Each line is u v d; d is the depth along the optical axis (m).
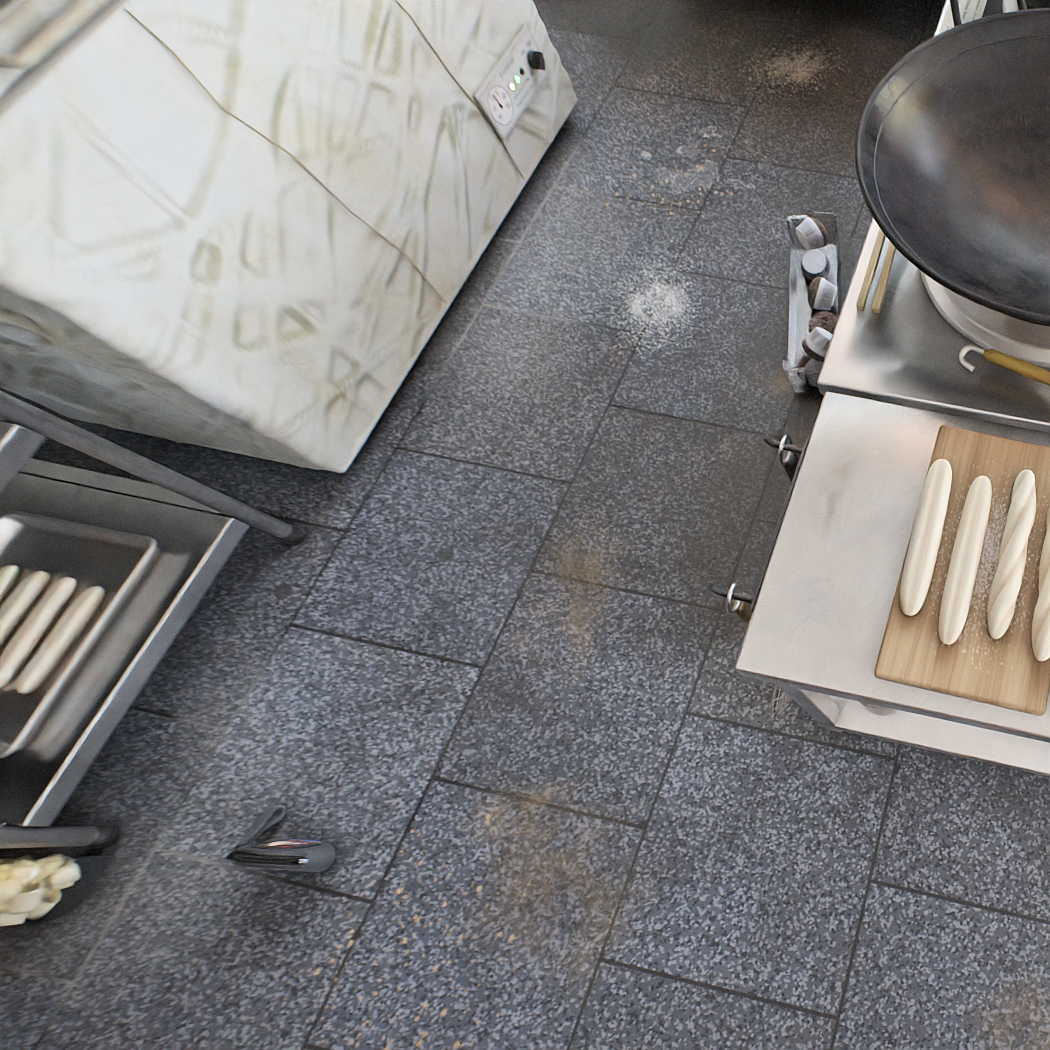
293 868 1.085
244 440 1.326
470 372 1.556
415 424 1.500
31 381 1.250
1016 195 1.002
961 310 0.954
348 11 1.237
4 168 0.870
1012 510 0.730
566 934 1.127
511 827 1.189
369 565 1.372
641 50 2.002
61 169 0.921
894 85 0.902
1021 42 0.967
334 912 1.135
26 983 1.091
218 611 1.331
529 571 1.372
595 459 1.473
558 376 1.555
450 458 1.469
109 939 1.116
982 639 0.698
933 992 1.102
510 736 1.248
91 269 0.966
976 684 0.680
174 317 1.069
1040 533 0.745
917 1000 1.097
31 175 0.893
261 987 1.093
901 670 0.685
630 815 1.199
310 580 1.358
